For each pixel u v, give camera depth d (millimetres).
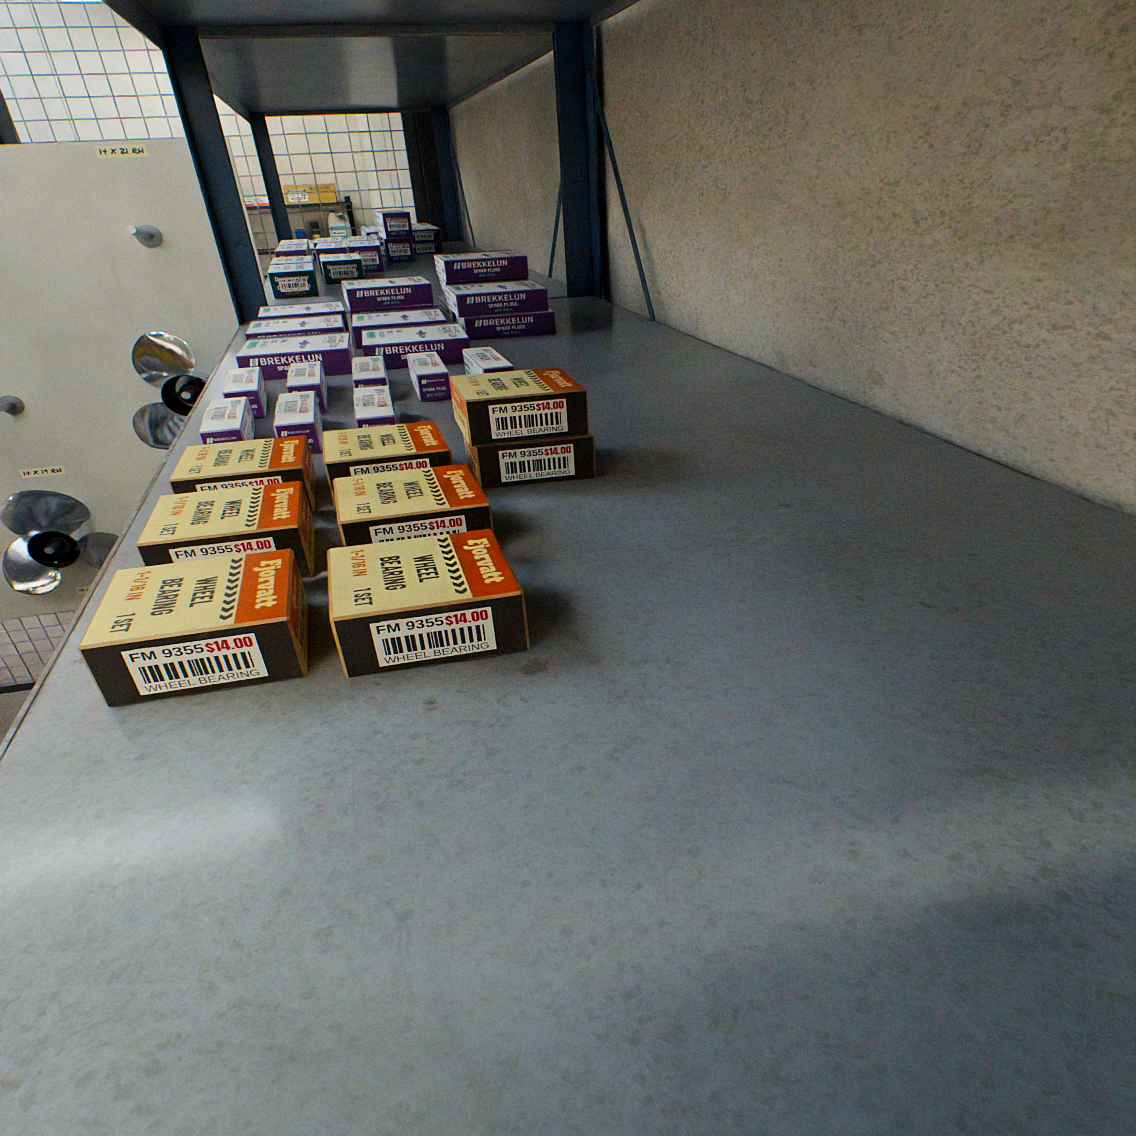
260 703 281
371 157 5439
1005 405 477
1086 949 182
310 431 528
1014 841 211
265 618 279
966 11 447
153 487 489
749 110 686
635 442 532
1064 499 417
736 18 677
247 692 287
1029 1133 148
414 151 2161
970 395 503
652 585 349
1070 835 212
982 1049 162
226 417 541
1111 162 383
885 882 201
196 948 191
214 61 1166
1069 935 185
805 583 345
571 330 918
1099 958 180
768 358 740
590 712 269
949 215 490
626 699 275
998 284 464
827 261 621
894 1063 161
